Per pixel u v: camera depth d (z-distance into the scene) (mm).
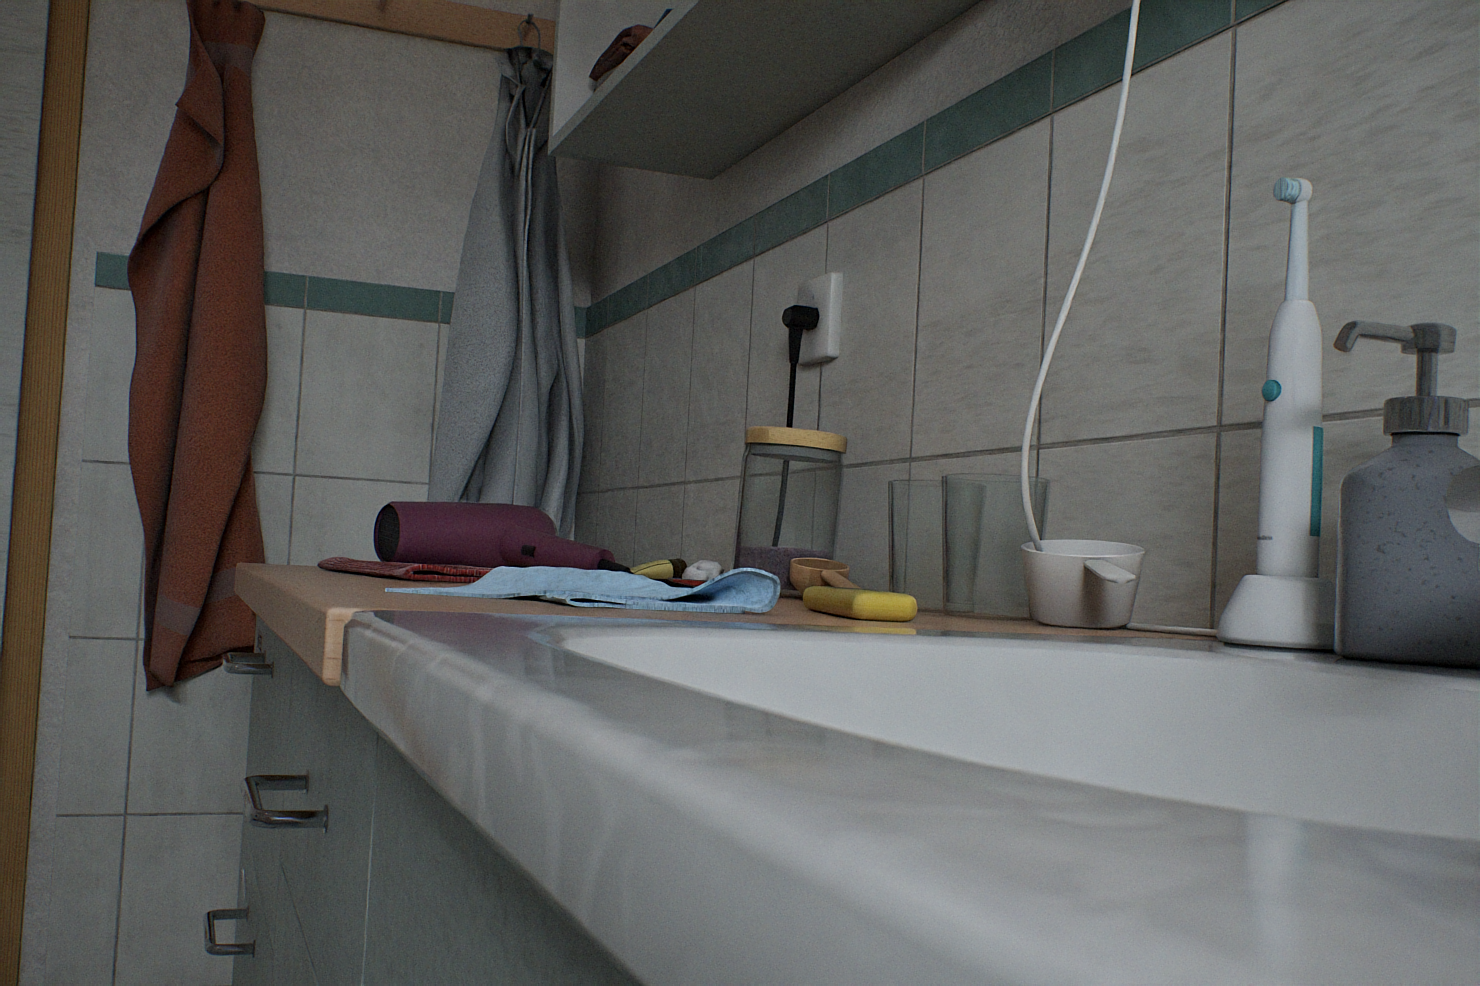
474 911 425
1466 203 725
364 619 545
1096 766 658
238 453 2006
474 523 1516
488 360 2111
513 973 375
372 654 485
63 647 2059
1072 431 1033
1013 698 663
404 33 2241
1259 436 853
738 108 1530
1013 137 1135
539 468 2186
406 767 561
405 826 554
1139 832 166
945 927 128
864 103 1416
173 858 2096
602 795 222
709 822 181
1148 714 655
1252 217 871
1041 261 1086
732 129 1605
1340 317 799
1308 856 156
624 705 278
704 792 188
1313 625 709
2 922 2011
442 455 2144
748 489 1616
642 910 200
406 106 2247
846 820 164
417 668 396
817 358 1436
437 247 2259
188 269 2026
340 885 734
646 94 1500
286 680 1156
